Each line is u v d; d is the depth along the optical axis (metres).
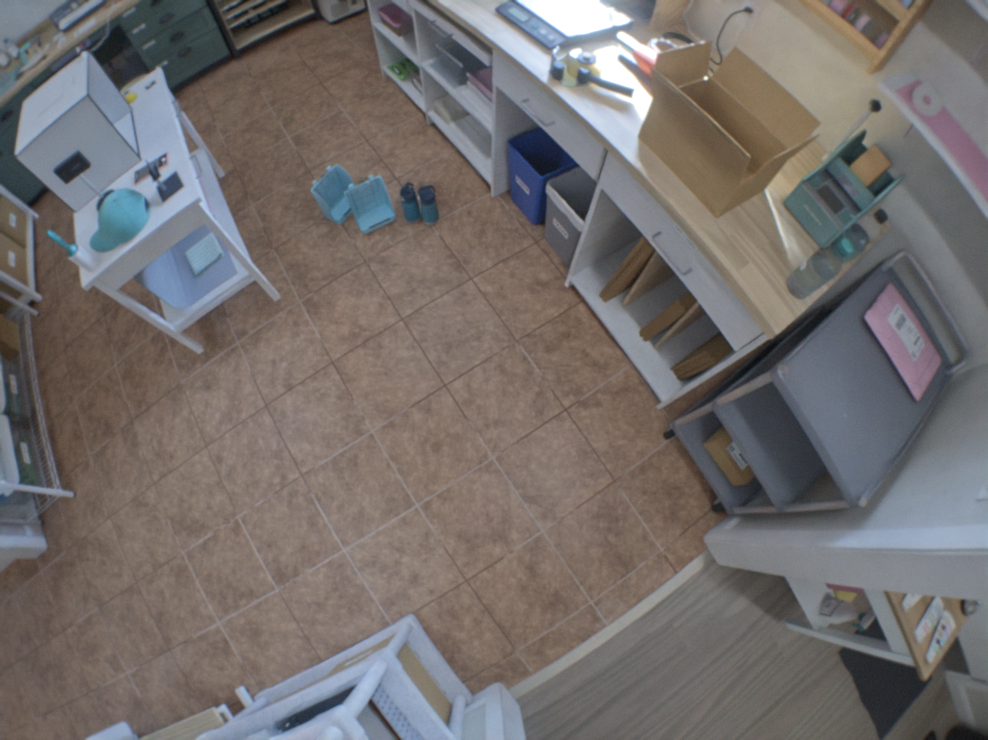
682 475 1.753
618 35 1.148
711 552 1.662
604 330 1.910
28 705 1.356
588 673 1.552
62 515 1.667
